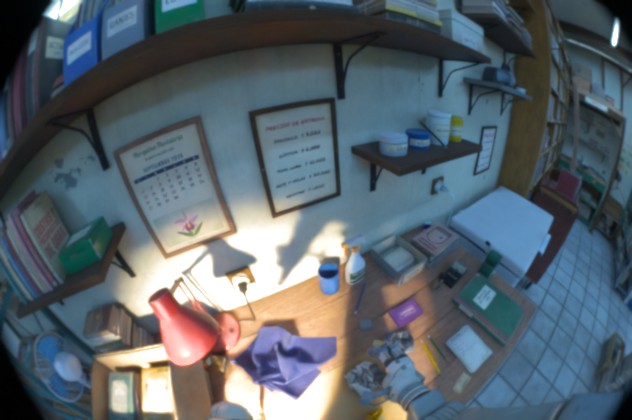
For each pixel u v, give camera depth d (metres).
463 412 0.174
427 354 0.577
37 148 0.140
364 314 0.743
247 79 0.445
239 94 0.456
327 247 0.869
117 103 0.298
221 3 0.298
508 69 0.744
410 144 0.630
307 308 0.784
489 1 0.379
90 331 0.346
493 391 0.848
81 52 0.091
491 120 1.038
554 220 1.074
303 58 0.476
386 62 0.580
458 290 0.764
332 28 0.315
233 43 0.308
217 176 0.534
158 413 0.274
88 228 0.298
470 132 0.976
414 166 0.537
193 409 0.317
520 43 0.543
